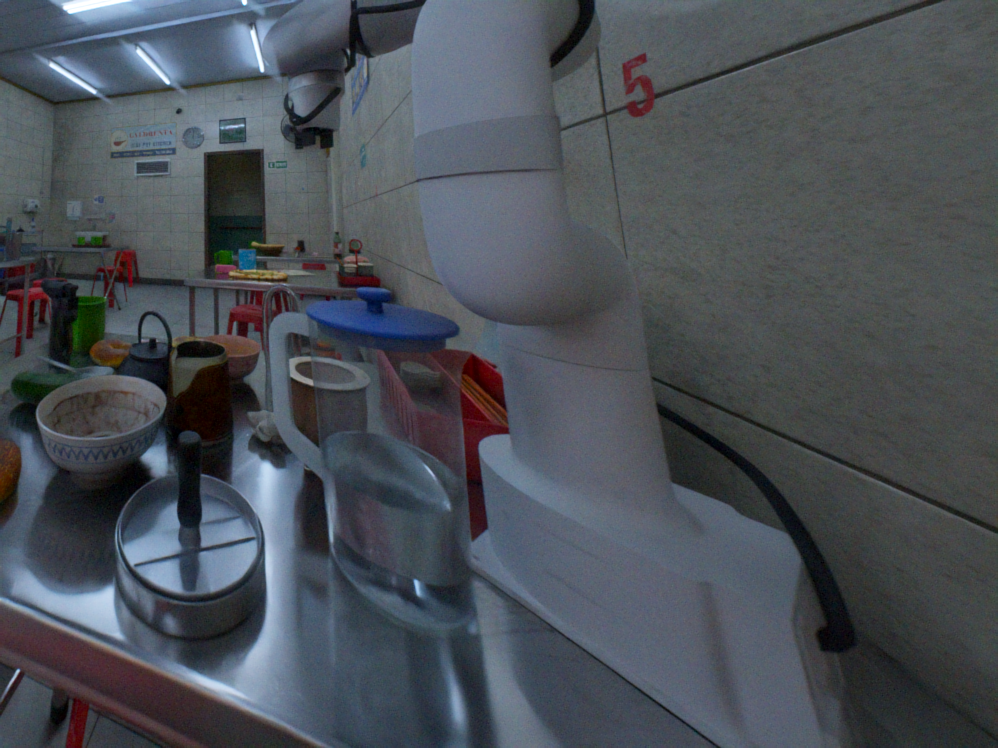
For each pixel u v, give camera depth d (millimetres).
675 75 382
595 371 277
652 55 405
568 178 528
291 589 287
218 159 7285
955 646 252
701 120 361
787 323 309
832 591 233
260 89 5764
